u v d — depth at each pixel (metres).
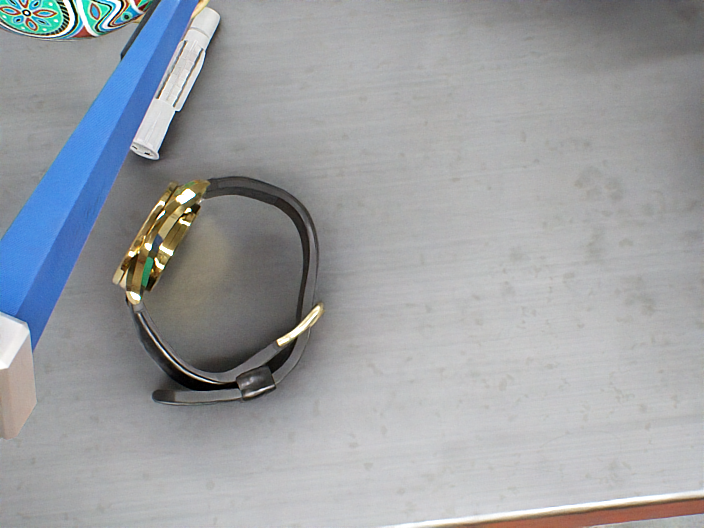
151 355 0.577
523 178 0.611
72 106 0.617
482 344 0.597
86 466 0.587
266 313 0.600
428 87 0.619
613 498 0.585
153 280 0.574
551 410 0.592
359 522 0.583
